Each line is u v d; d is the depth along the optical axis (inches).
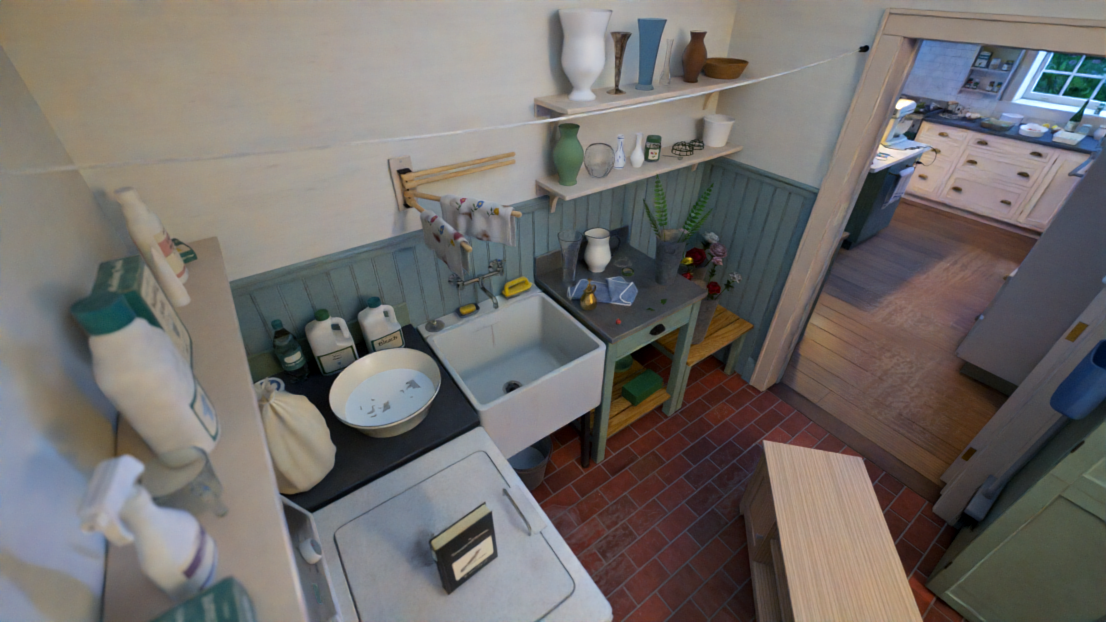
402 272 73.23
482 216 62.32
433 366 64.37
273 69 51.19
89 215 43.82
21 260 28.85
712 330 108.05
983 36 61.95
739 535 85.11
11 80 38.55
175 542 21.92
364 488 53.22
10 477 20.69
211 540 24.81
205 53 47.28
